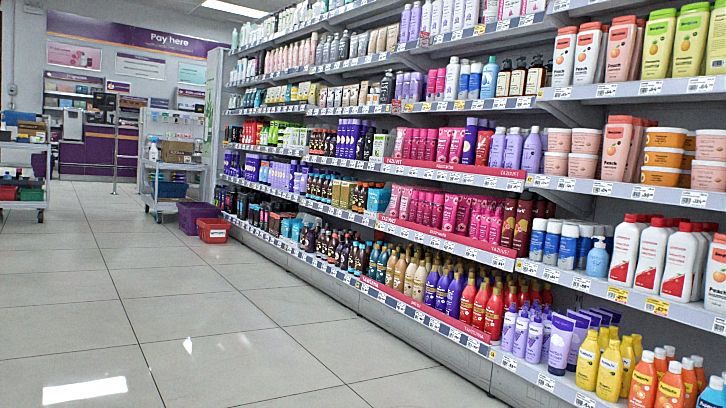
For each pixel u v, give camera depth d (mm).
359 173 3417
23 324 2069
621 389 1448
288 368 1879
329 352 2060
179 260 3361
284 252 3347
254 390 1689
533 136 1788
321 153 3099
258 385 1727
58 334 2001
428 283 2109
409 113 2544
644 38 1434
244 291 2795
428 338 2083
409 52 2493
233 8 9479
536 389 1624
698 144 1314
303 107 3261
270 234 3553
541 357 1685
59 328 2061
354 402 1668
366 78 3356
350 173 3459
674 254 1348
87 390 1594
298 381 1782
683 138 1381
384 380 1850
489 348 1771
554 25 1783
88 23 9343
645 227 1475
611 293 1469
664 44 1383
